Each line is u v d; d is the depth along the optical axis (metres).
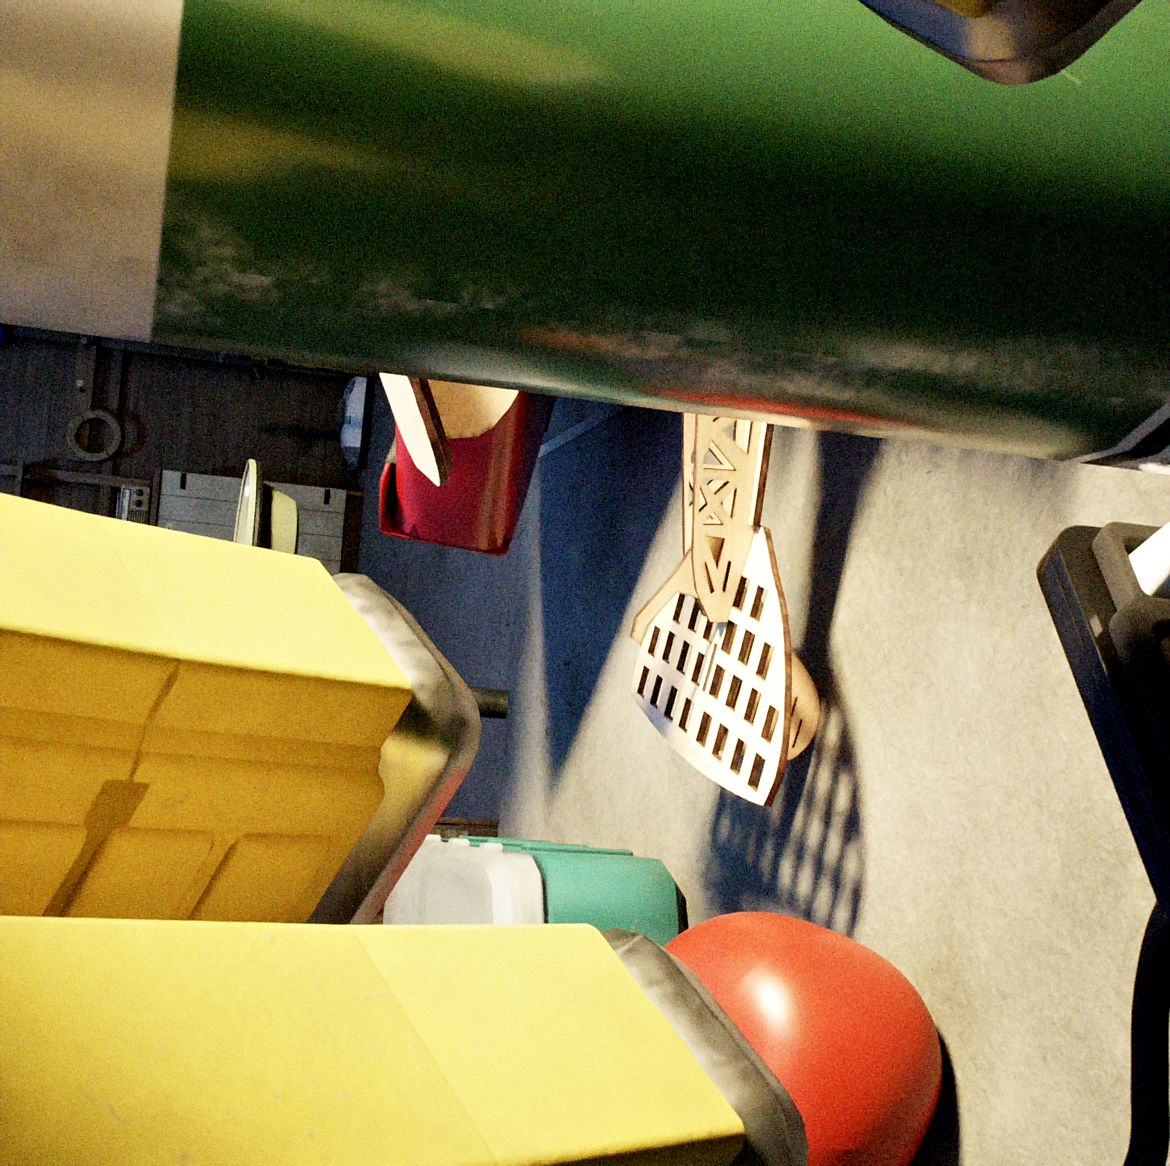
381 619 0.093
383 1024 0.061
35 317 0.137
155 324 0.136
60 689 0.073
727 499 0.385
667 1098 0.067
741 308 0.138
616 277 0.134
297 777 0.084
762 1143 0.070
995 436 0.158
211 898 0.085
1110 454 0.163
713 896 0.455
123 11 0.117
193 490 6.778
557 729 0.628
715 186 0.131
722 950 0.319
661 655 0.419
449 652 4.896
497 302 0.135
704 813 0.467
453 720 0.089
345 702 0.084
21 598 0.072
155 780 0.078
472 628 4.611
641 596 0.542
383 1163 0.055
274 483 6.872
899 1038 0.306
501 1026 0.065
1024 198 0.137
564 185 0.129
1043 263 0.140
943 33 0.083
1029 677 0.309
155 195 0.124
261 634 0.082
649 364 0.144
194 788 0.080
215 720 0.080
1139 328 0.146
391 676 0.086
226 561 0.087
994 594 0.324
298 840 0.087
